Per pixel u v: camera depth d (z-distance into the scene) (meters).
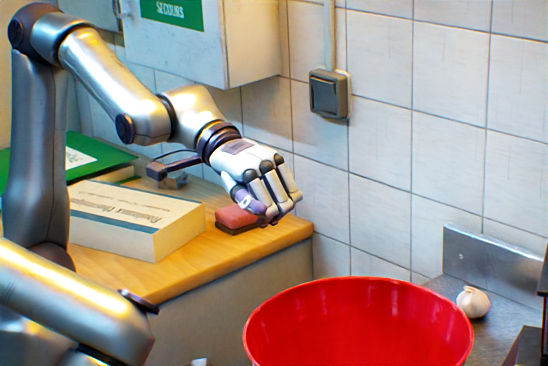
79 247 1.888
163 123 1.336
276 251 1.893
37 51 1.467
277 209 1.236
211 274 1.791
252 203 1.204
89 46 1.406
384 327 1.354
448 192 1.653
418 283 1.771
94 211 1.893
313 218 1.942
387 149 1.731
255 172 1.234
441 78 1.593
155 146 2.306
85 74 1.393
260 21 1.817
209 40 1.792
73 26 1.430
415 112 1.656
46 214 1.518
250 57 1.822
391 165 1.735
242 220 1.902
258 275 1.884
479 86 1.540
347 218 1.865
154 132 1.331
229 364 1.893
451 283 1.642
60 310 0.865
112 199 1.945
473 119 1.568
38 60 1.496
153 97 1.345
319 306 1.353
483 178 1.589
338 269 1.930
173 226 1.835
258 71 1.845
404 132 1.689
